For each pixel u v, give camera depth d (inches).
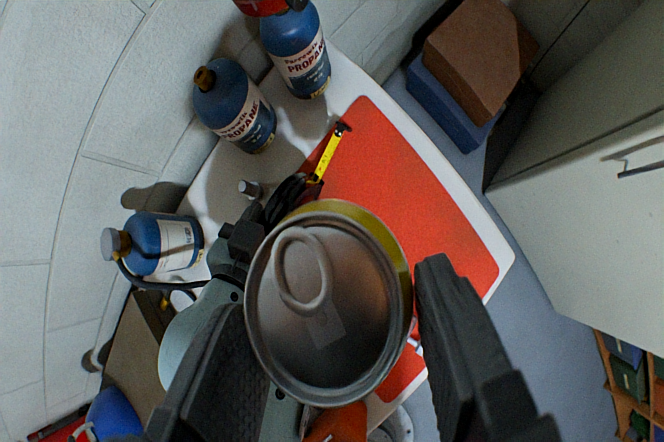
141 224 13.04
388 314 2.95
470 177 43.46
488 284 15.97
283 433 6.67
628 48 9.49
